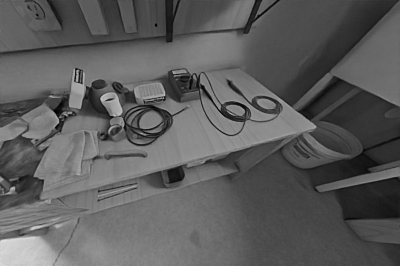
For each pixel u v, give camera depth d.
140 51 0.458
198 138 0.346
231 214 0.696
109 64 0.466
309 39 0.601
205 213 0.701
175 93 0.474
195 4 0.382
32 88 0.463
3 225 0.311
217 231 0.652
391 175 0.503
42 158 0.296
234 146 0.329
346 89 0.924
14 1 0.265
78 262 0.590
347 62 0.539
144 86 0.446
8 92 0.453
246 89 0.482
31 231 0.568
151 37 0.433
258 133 0.353
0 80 0.420
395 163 0.725
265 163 0.875
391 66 0.448
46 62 0.413
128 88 0.499
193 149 0.325
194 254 0.601
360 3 0.527
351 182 0.612
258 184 0.791
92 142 0.327
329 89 1.007
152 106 0.410
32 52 0.385
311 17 0.521
